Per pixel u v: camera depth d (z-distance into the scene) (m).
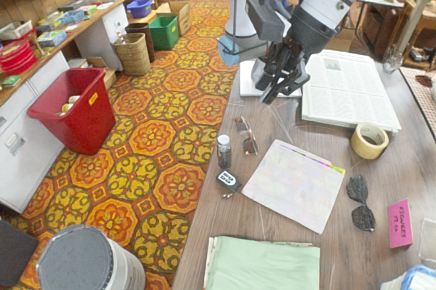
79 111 1.328
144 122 1.771
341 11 0.281
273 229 0.477
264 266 0.414
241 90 0.761
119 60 2.218
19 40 1.266
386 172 0.535
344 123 0.634
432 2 1.509
